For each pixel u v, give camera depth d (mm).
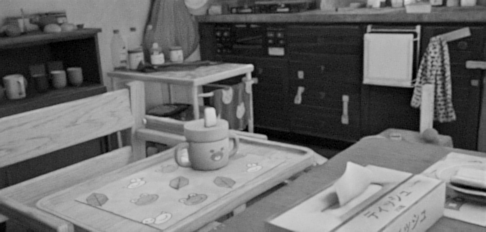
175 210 708
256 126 3464
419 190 620
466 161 842
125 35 3047
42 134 1001
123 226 672
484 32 2370
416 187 629
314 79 3015
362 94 2840
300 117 3145
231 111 2357
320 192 628
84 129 1075
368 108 2837
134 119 1180
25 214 703
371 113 2837
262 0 3690
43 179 1029
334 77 2927
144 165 893
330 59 2916
